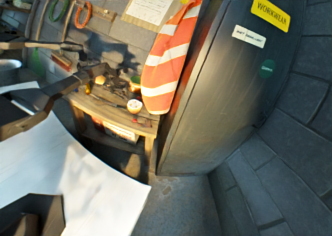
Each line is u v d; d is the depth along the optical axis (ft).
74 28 1.462
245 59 1.044
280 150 0.686
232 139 1.099
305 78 1.074
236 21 0.995
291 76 1.294
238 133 1.115
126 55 2.107
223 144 1.066
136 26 2.155
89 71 0.606
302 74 1.156
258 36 1.073
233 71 1.014
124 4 2.008
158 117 1.418
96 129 0.853
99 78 1.357
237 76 1.030
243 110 1.090
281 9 1.168
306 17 1.367
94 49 1.781
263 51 1.104
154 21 2.243
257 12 1.058
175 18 1.445
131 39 2.134
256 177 0.518
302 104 0.922
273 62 1.158
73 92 0.664
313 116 0.701
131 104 1.228
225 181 0.708
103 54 1.887
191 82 0.905
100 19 1.806
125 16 2.015
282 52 1.197
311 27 1.241
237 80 1.033
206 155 1.003
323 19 1.059
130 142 1.070
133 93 1.760
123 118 0.969
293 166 0.382
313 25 1.213
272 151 0.758
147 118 1.273
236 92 1.040
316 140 0.454
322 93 0.762
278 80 1.214
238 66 1.026
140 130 0.925
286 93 1.231
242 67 1.039
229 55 0.992
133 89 1.779
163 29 1.491
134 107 1.164
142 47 2.228
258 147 0.977
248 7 1.027
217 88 0.977
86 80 0.521
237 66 1.023
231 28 0.984
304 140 0.564
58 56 1.038
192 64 1.016
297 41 1.287
